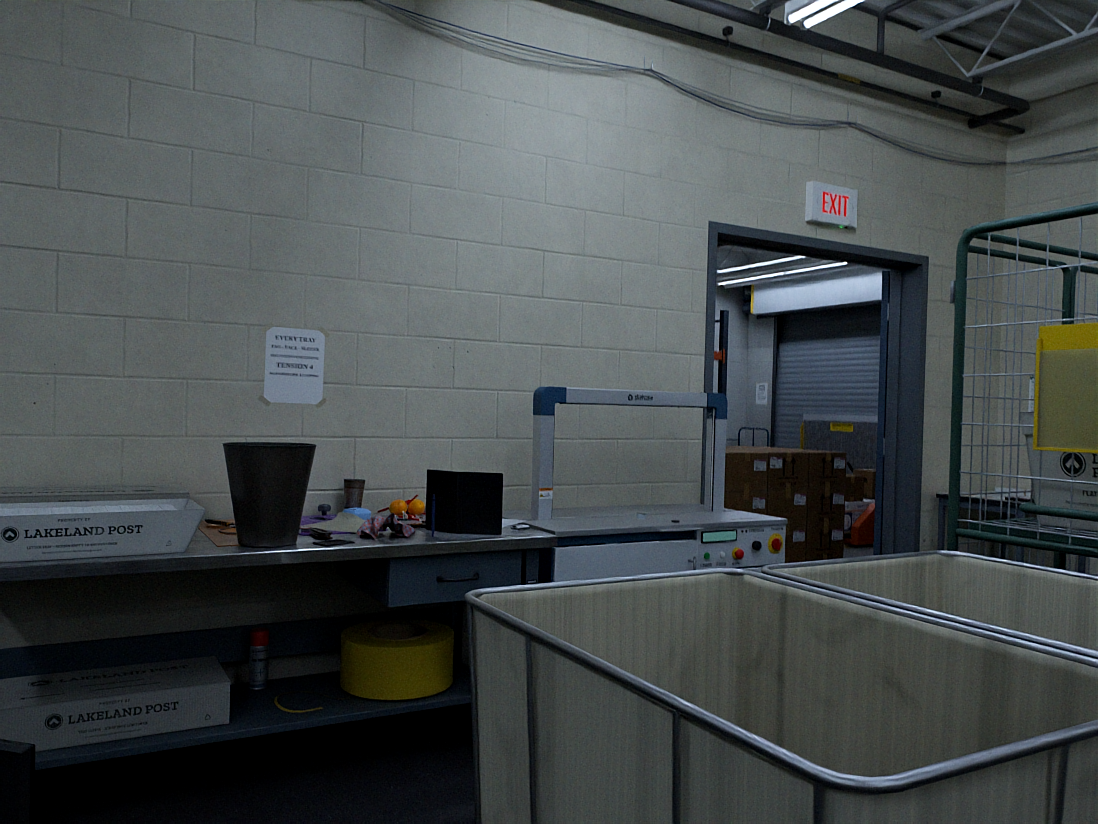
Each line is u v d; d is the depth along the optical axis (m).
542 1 3.741
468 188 3.594
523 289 3.730
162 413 3.048
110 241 2.956
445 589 2.784
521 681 1.383
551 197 3.786
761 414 11.702
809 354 10.923
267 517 2.531
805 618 1.680
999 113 4.968
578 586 1.669
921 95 4.937
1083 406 2.026
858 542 8.091
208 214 3.106
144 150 3.001
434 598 2.767
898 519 5.074
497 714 1.468
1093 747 0.996
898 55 4.837
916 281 4.996
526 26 3.707
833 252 4.672
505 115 3.668
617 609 1.711
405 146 3.457
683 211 4.136
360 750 3.089
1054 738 0.921
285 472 2.543
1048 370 2.099
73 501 2.601
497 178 3.657
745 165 4.316
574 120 3.833
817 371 10.803
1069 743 0.935
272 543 2.543
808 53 4.505
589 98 3.868
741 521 3.463
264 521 2.530
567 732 1.264
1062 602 1.934
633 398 3.544
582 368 3.883
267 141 3.199
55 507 2.481
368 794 2.744
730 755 0.954
